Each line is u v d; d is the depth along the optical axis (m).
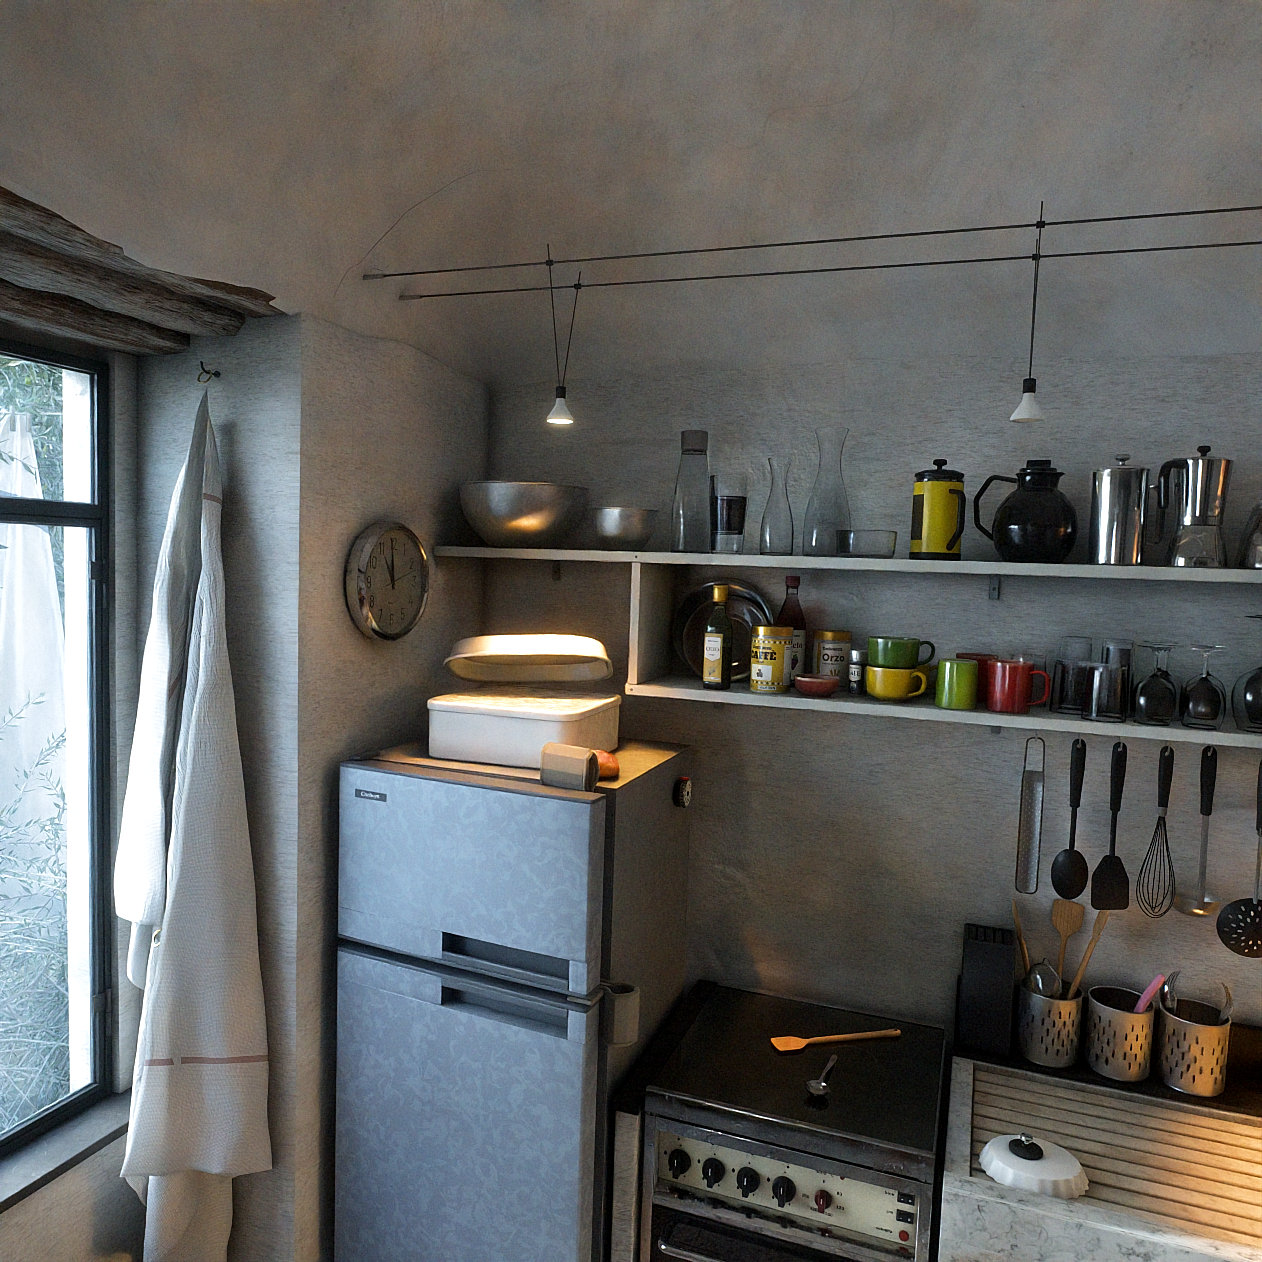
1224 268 1.740
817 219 1.896
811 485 2.081
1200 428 1.815
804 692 1.887
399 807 1.756
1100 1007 1.819
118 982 1.901
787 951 2.160
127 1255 1.870
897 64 1.550
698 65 1.587
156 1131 1.704
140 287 1.542
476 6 1.450
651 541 2.219
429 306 2.038
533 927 1.648
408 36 1.468
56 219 1.278
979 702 1.884
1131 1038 1.789
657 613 2.097
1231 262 1.731
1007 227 1.423
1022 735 1.957
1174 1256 1.381
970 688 1.779
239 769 1.768
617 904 1.718
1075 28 1.442
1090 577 1.805
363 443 1.899
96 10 1.196
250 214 1.548
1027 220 1.776
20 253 1.356
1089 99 1.551
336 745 1.872
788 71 1.594
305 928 1.816
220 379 1.788
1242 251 1.714
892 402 2.011
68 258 1.422
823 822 2.112
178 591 1.765
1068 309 1.864
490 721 1.831
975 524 1.876
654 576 2.064
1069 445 1.895
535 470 2.316
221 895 1.743
